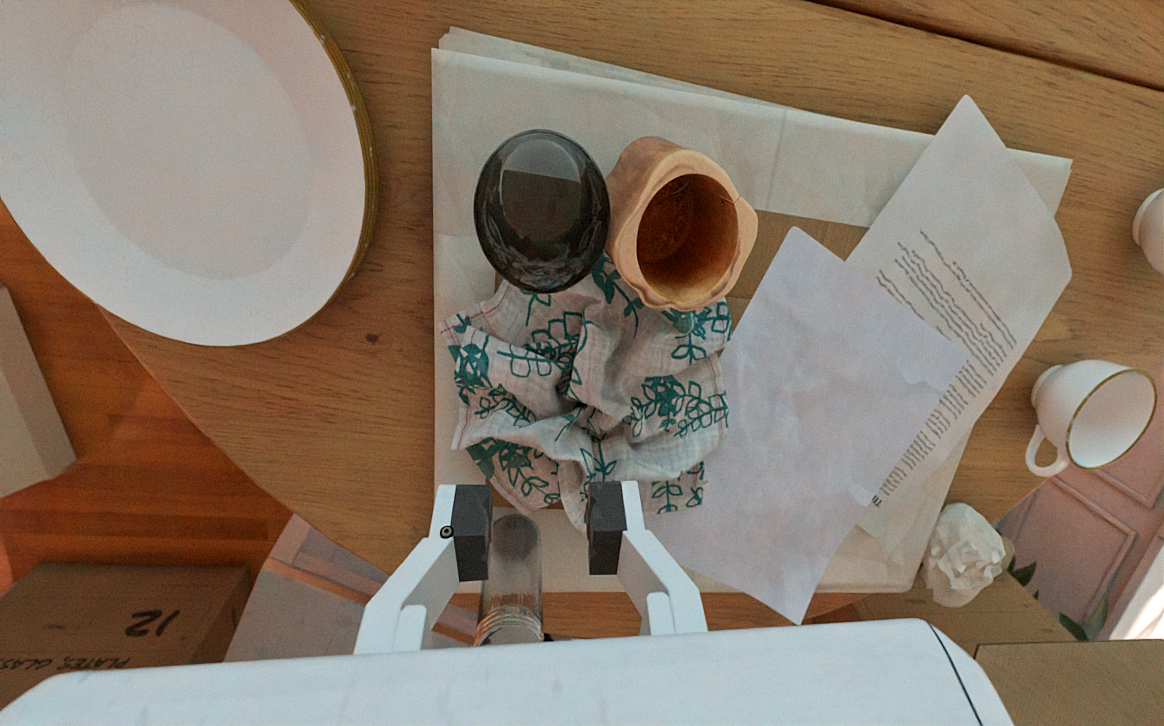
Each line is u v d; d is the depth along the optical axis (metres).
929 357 0.457
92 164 0.312
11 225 0.992
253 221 0.335
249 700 0.095
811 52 0.378
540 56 0.340
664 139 0.335
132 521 1.234
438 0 0.335
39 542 1.219
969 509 0.539
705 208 0.344
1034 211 0.424
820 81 0.386
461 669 0.102
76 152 0.308
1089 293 0.487
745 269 0.401
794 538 0.506
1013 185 0.413
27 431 1.056
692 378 0.420
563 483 0.416
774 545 0.506
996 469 0.548
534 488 0.428
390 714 0.095
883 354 0.445
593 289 0.369
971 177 0.405
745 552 0.504
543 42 0.351
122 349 1.098
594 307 0.378
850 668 0.110
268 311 0.348
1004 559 1.052
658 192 0.362
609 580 0.494
